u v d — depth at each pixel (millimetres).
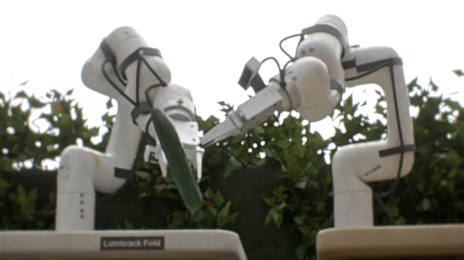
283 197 2599
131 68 2249
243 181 2722
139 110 2217
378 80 2268
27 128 2660
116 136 2416
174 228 2556
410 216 2655
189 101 2164
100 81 2322
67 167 2292
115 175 2364
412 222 2650
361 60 2273
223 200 2673
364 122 2661
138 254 1667
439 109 2728
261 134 2727
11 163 2918
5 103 2729
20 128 2643
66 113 2735
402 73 2268
